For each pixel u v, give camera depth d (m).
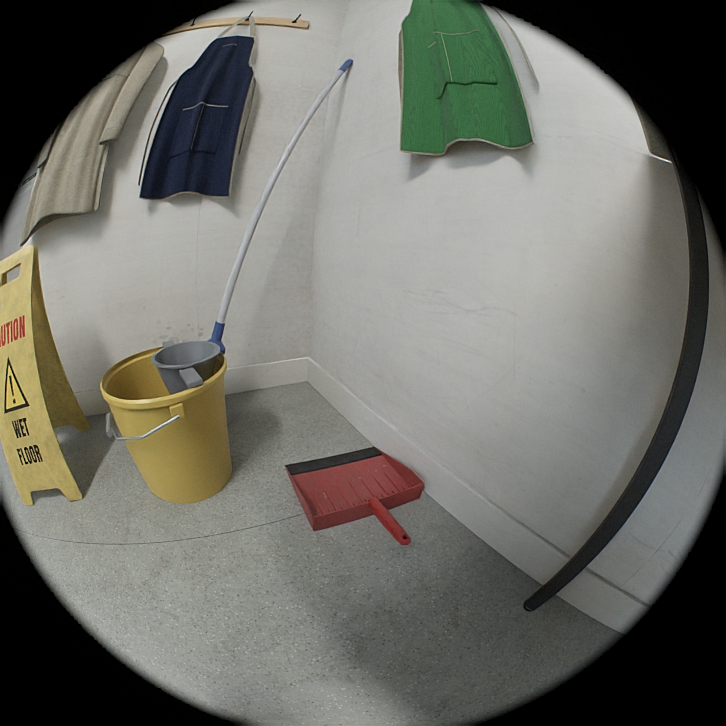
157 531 0.395
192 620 0.239
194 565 0.354
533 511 0.380
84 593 0.144
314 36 0.517
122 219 0.572
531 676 0.117
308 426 0.842
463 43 0.218
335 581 0.386
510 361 0.416
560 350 0.336
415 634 0.279
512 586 0.341
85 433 0.586
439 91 0.353
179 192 0.626
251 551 0.422
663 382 0.188
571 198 0.261
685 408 0.120
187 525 0.438
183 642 0.185
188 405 0.435
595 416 0.290
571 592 0.256
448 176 0.441
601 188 0.211
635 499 0.168
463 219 0.441
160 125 0.464
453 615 0.307
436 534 0.493
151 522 0.410
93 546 0.271
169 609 0.240
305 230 0.928
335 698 0.151
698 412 0.125
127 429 0.392
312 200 0.896
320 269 0.936
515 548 0.393
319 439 0.787
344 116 0.674
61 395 0.488
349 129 0.667
